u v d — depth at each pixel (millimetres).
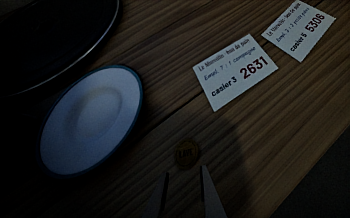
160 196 145
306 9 320
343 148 888
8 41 331
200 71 269
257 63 267
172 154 211
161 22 344
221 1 361
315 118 217
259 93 243
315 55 267
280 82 248
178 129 227
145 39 326
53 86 285
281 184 184
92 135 229
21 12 382
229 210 177
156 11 365
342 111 218
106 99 256
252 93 244
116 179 202
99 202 192
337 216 752
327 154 880
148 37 327
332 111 220
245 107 234
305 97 233
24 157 227
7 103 276
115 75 269
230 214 175
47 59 294
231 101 240
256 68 262
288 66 261
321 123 213
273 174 190
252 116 226
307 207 778
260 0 351
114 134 219
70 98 254
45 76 275
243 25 317
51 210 192
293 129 213
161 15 356
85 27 331
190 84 261
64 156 210
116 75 269
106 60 305
